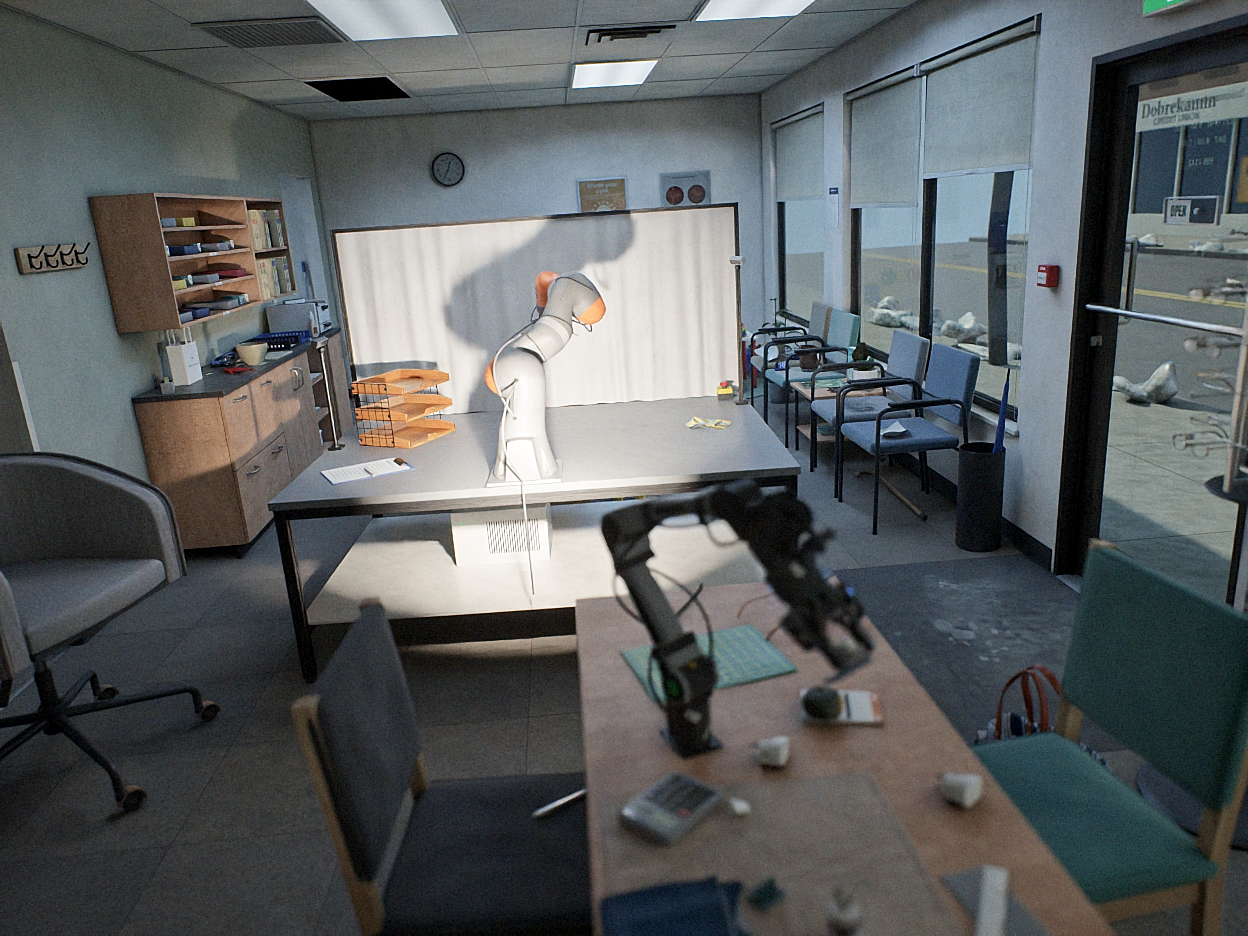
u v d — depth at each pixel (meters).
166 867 2.458
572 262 4.269
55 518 2.998
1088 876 1.561
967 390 4.376
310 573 4.488
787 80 7.507
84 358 4.072
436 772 2.800
